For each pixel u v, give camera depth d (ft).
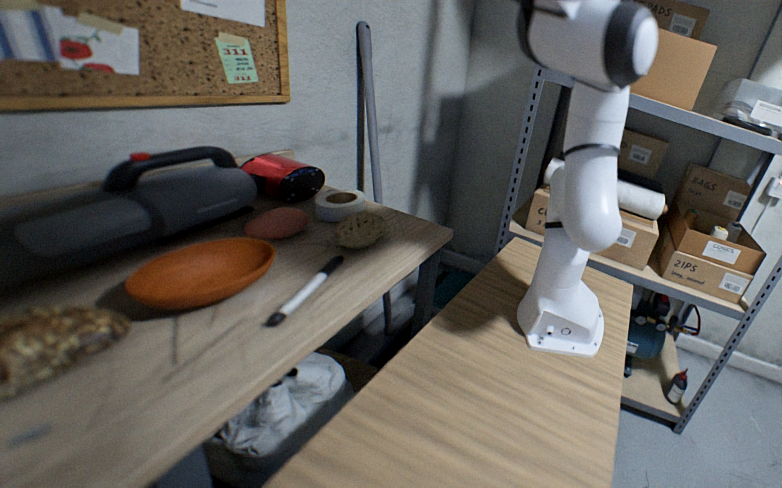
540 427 1.451
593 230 1.428
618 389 1.754
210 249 1.331
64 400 0.872
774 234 4.209
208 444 1.548
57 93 1.224
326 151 2.491
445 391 1.473
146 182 1.349
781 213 4.104
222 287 1.162
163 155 1.374
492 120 4.290
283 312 1.244
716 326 4.814
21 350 0.873
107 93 1.341
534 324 1.848
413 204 3.934
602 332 2.084
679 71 2.537
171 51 1.482
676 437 3.635
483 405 1.466
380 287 1.558
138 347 1.034
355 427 1.248
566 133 1.577
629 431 3.538
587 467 1.358
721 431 3.875
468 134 4.410
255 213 1.765
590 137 1.469
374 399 1.357
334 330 1.332
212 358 1.066
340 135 2.568
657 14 3.245
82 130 1.326
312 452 1.143
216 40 1.620
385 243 1.855
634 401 3.624
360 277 1.569
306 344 1.204
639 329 3.685
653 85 2.604
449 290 4.670
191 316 1.169
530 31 1.190
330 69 2.301
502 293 2.178
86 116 1.324
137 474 0.793
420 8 2.968
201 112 1.679
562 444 1.412
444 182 4.525
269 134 2.042
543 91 4.060
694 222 3.382
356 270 1.603
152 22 1.397
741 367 4.954
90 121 1.338
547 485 1.259
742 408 4.285
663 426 3.712
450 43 3.594
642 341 3.647
